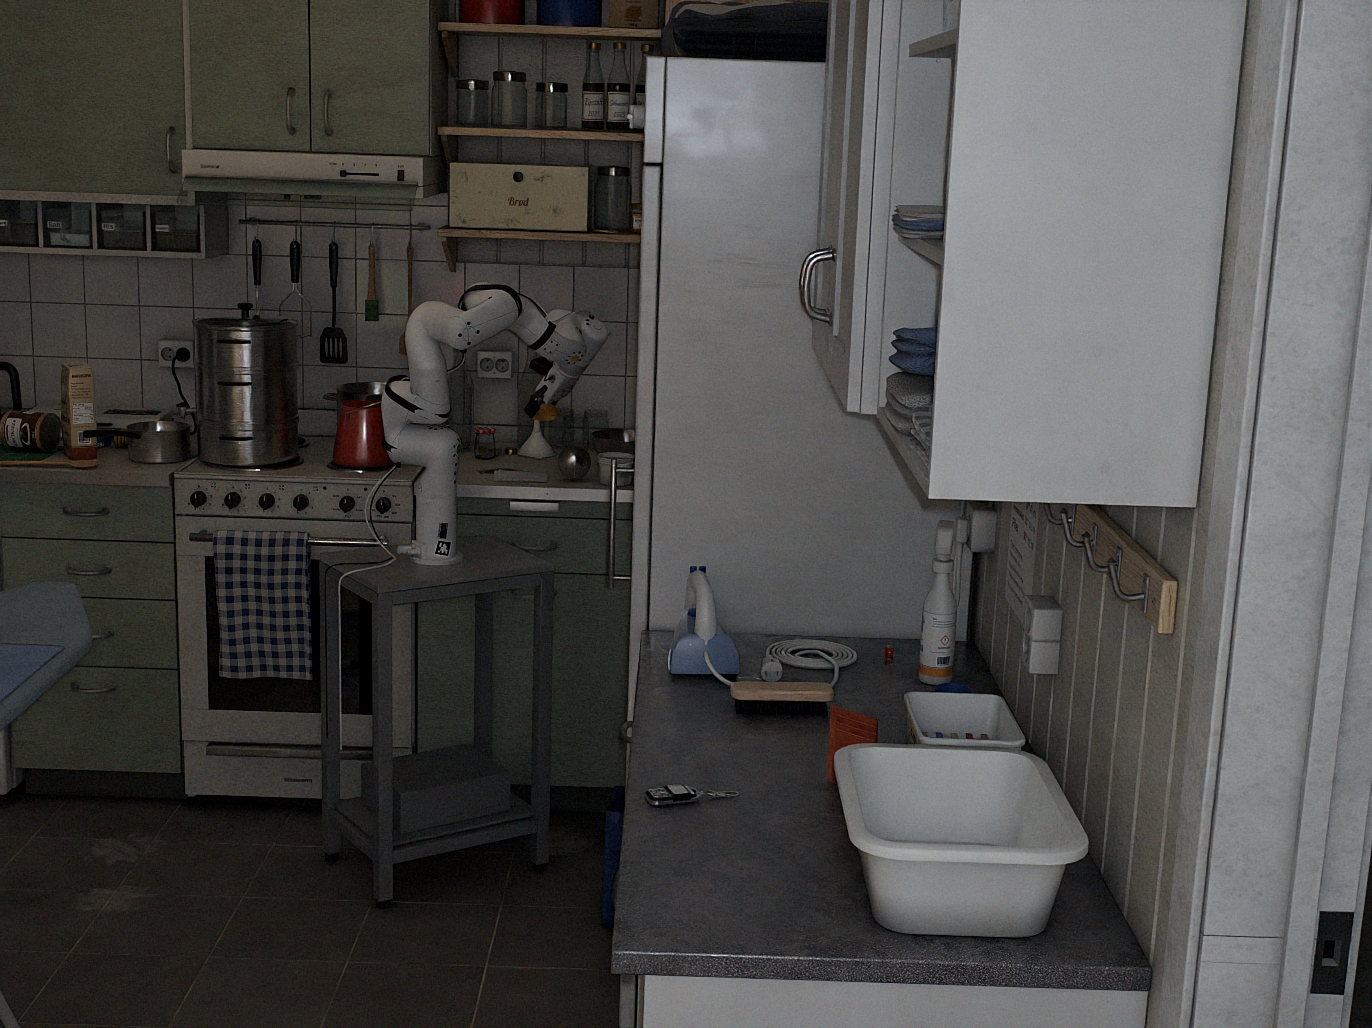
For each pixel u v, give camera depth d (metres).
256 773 4.525
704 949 1.943
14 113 4.434
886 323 2.290
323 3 4.348
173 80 4.415
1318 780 1.712
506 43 4.697
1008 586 2.844
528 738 4.512
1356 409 1.632
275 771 4.524
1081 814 2.296
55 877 4.143
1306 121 1.587
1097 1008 1.952
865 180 2.283
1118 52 1.727
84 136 4.446
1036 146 1.747
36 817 4.485
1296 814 1.733
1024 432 1.811
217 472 4.374
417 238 4.801
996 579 2.958
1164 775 1.919
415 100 4.398
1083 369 1.796
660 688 2.830
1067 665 2.406
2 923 3.903
